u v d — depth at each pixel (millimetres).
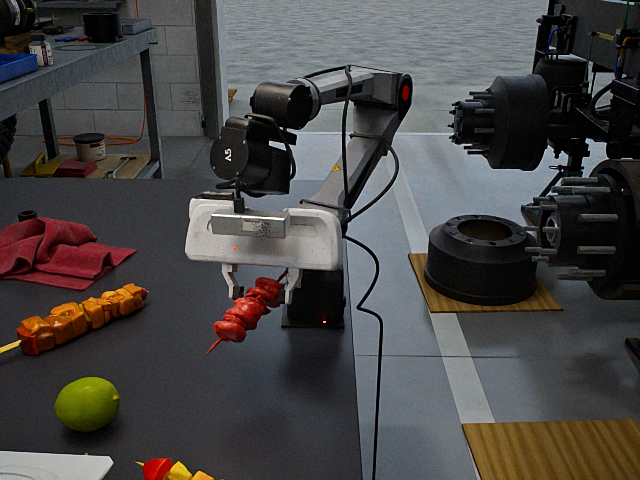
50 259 1103
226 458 689
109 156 3637
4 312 972
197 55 4570
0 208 1376
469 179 3905
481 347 2210
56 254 1093
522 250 2449
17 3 2459
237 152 721
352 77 892
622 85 2370
